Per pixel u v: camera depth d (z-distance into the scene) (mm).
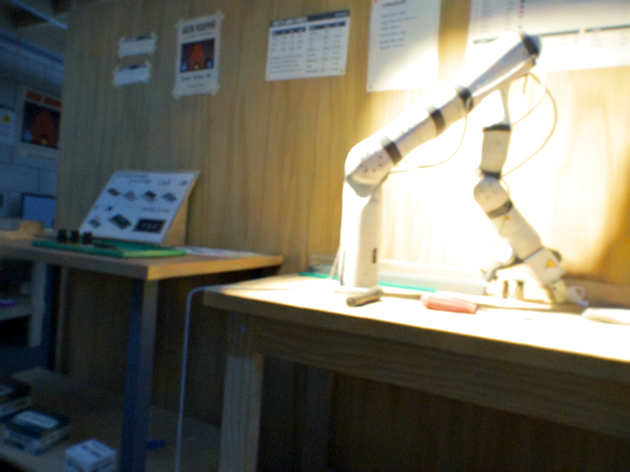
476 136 1119
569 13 1031
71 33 1836
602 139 998
